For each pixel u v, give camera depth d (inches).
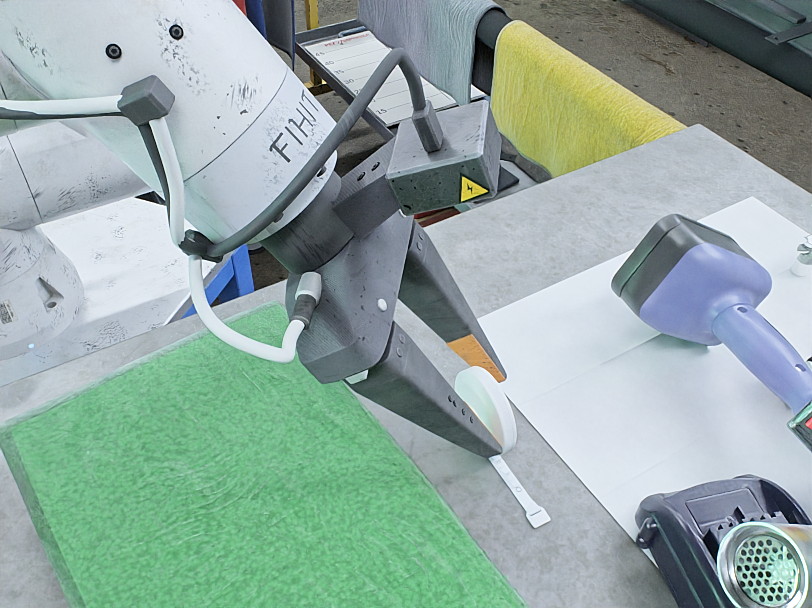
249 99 11.72
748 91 97.04
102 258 32.37
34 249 27.78
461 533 16.64
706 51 104.27
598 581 16.15
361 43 75.98
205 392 19.02
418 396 14.61
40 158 25.21
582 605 15.78
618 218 24.77
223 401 18.86
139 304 30.54
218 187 12.07
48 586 15.76
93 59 10.74
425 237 16.57
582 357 20.48
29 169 25.14
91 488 17.08
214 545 16.24
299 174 11.06
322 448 17.95
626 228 24.42
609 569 16.35
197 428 18.29
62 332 29.38
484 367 18.12
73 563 15.86
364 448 18.03
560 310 21.70
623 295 19.81
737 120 92.17
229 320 20.69
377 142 86.83
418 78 11.60
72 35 10.53
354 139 87.11
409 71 11.48
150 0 10.70
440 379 15.26
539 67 44.92
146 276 31.68
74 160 25.73
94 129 11.80
